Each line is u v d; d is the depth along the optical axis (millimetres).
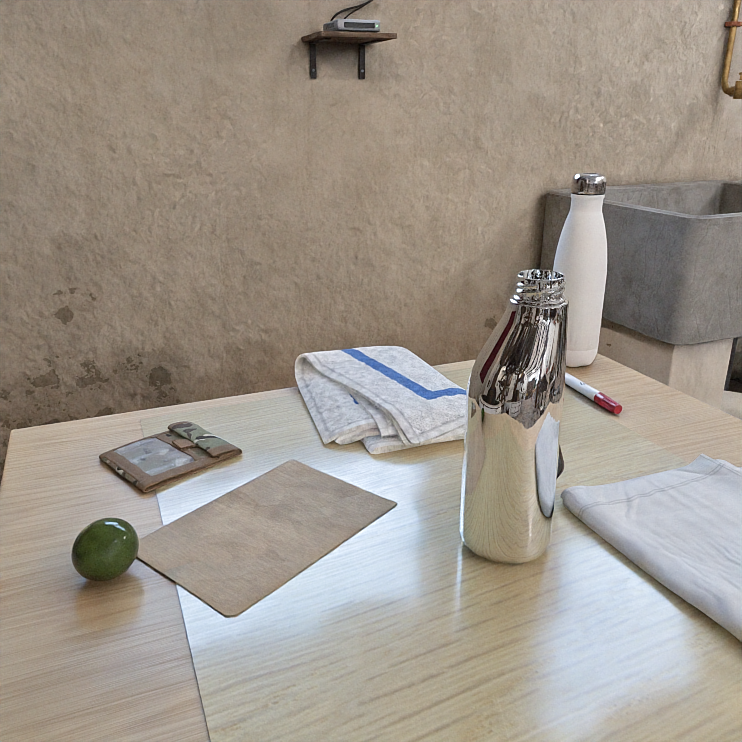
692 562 527
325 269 2043
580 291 906
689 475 655
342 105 1904
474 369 515
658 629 475
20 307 1765
